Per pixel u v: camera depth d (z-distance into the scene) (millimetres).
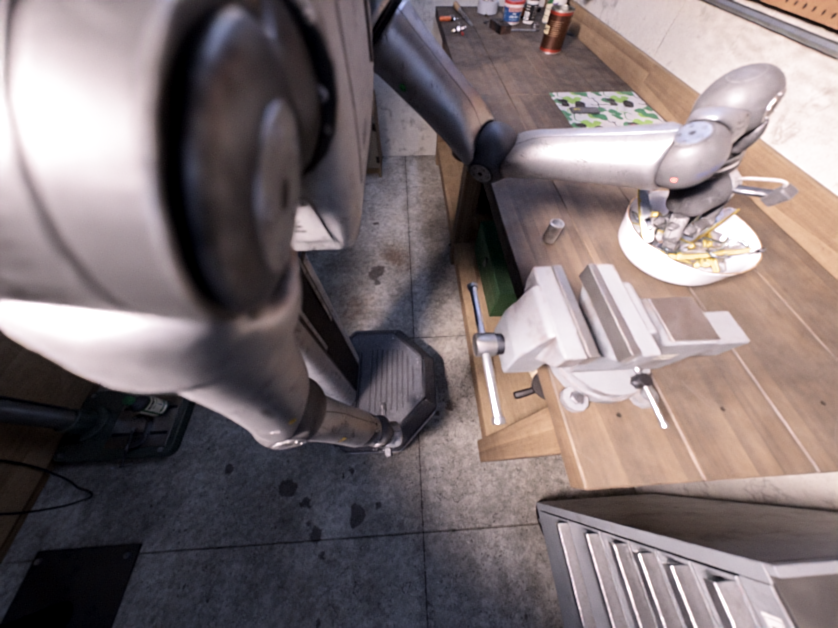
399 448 1054
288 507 1099
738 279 567
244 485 1136
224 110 66
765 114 307
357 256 1806
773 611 331
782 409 431
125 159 55
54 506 1092
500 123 461
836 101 571
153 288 72
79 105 51
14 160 52
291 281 158
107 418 1208
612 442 403
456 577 997
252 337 131
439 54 391
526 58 1208
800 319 519
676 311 354
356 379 1080
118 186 56
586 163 383
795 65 628
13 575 986
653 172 342
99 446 1161
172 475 1152
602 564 617
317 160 180
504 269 1246
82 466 1165
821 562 332
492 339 375
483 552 1035
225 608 949
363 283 1691
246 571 999
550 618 946
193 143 61
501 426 1082
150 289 72
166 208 62
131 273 68
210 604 954
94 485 1130
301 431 341
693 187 400
